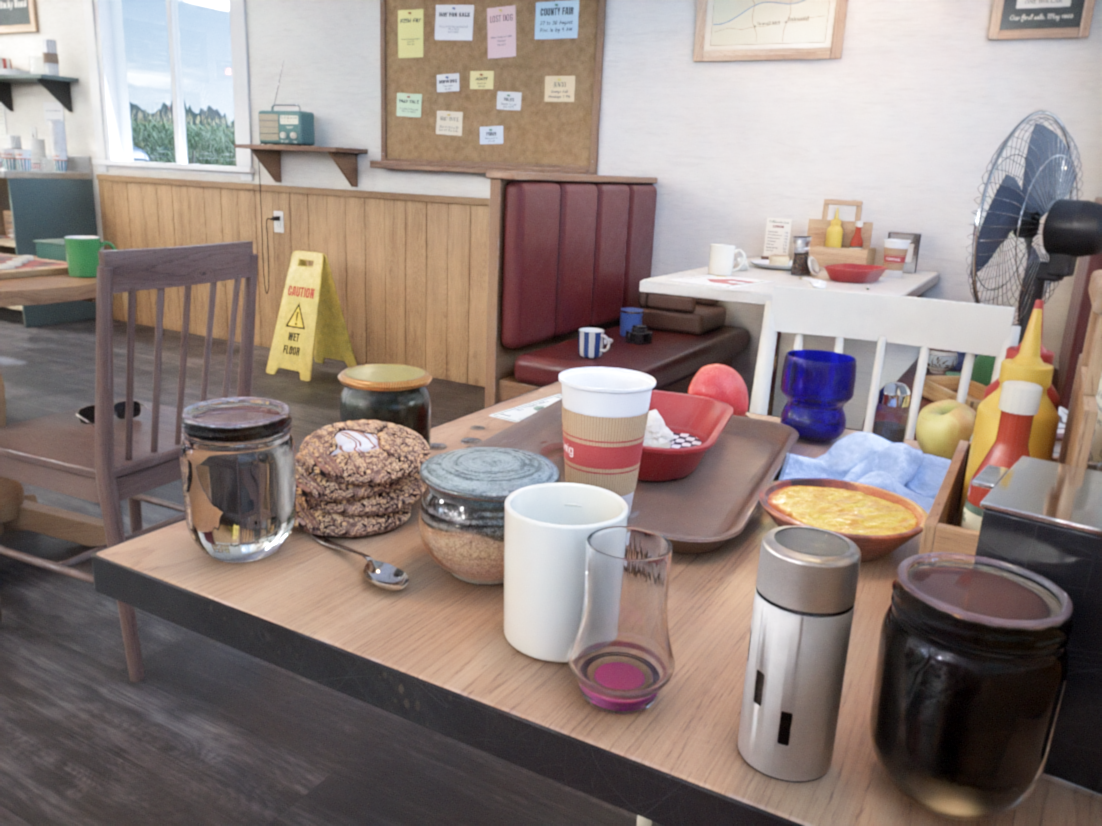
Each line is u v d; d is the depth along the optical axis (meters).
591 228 3.265
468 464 0.658
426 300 4.489
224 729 1.689
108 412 1.688
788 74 3.413
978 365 2.732
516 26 3.920
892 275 3.016
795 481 0.822
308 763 1.604
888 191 3.324
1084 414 0.566
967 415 0.976
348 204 4.607
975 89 3.115
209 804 1.492
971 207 3.199
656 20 3.621
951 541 0.615
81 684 1.812
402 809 1.500
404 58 4.245
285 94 4.675
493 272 2.909
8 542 2.449
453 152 4.219
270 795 1.520
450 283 4.392
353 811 1.491
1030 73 3.025
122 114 5.484
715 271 2.831
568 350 3.046
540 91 3.929
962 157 3.180
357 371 0.860
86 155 5.583
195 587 0.643
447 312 4.438
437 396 4.198
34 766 1.566
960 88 3.137
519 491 0.591
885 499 0.798
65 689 1.793
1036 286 1.698
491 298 2.934
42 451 1.815
